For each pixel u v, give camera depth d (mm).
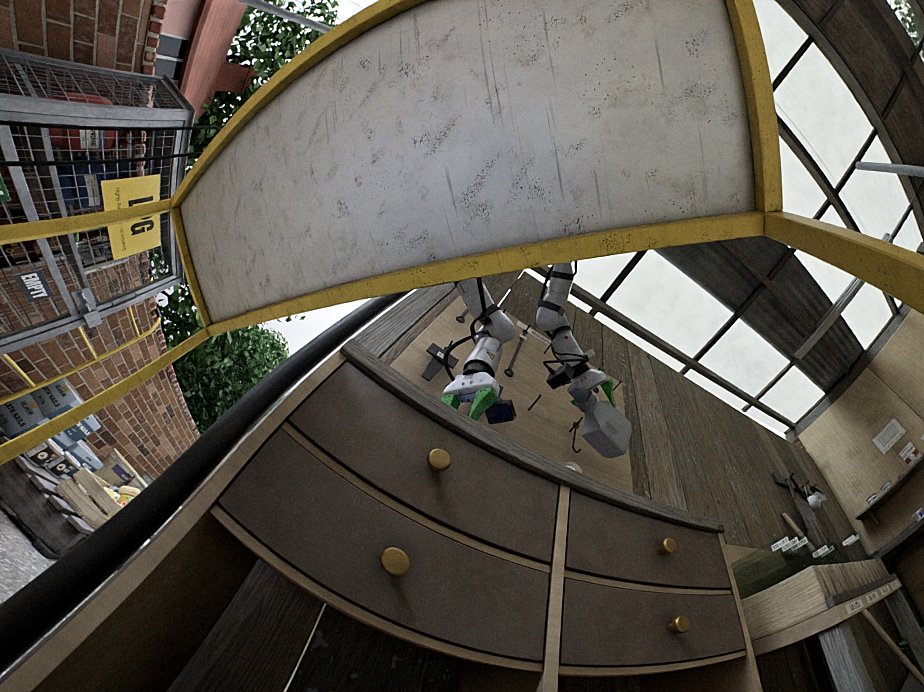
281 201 295
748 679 203
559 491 420
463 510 302
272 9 408
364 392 335
